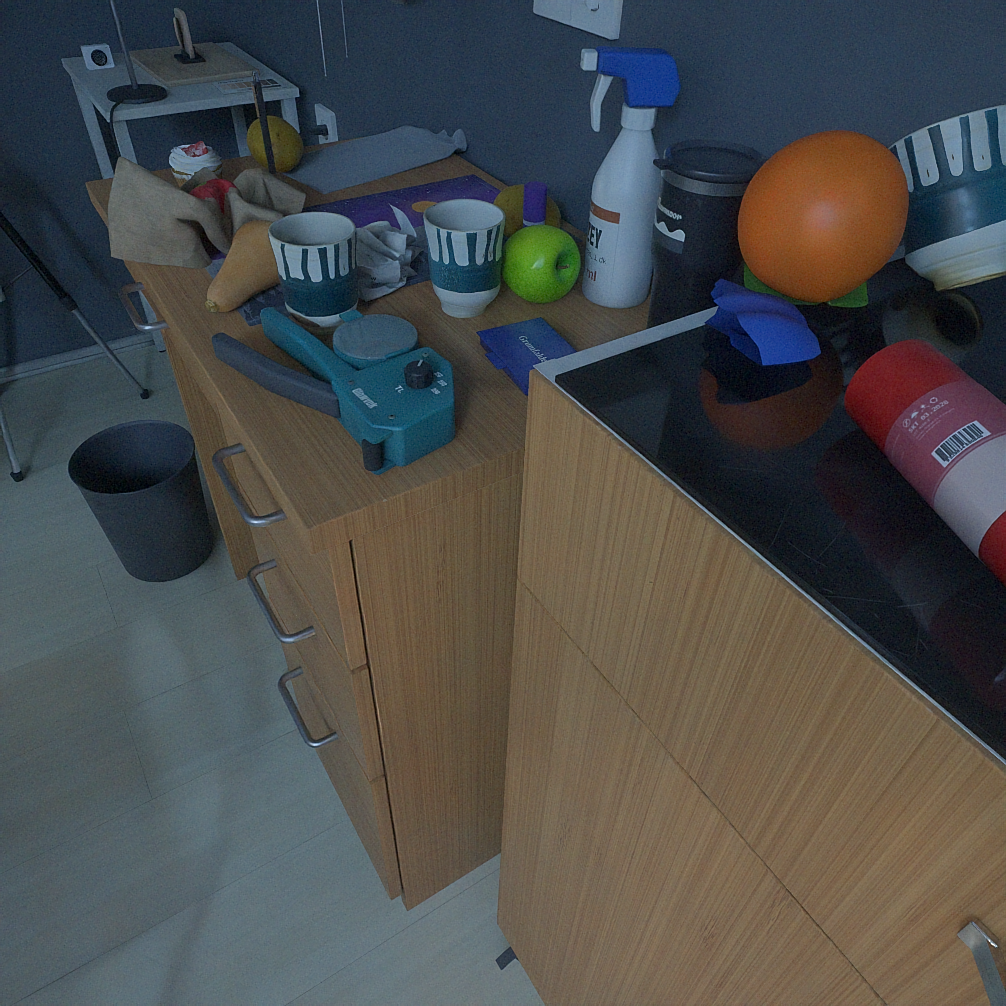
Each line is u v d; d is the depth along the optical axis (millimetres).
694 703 435
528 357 725
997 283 554
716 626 392
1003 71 544
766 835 420
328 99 1553
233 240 800
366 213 991
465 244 732
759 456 398
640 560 431
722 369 458
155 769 1275
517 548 738
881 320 508
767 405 432
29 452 1862
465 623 765
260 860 1173
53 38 1721
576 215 1008
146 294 1029
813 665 341
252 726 1339
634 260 788
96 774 1266
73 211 1940
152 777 1265
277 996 1042
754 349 460
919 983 355
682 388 442
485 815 1074
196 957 1073
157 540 1485
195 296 819
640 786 531
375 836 973
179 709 1359
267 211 850
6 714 1341
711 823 466
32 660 1425
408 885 1070
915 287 545
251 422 660
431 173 1104
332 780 1178
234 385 700
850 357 473
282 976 1059
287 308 751
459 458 633
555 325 797
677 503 384
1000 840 288
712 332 490
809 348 454
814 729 356
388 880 1029
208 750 1303
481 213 783
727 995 530
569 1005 887
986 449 329
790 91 688
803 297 483
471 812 1042
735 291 489
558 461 470
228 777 1269
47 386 2065
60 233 1953
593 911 704
